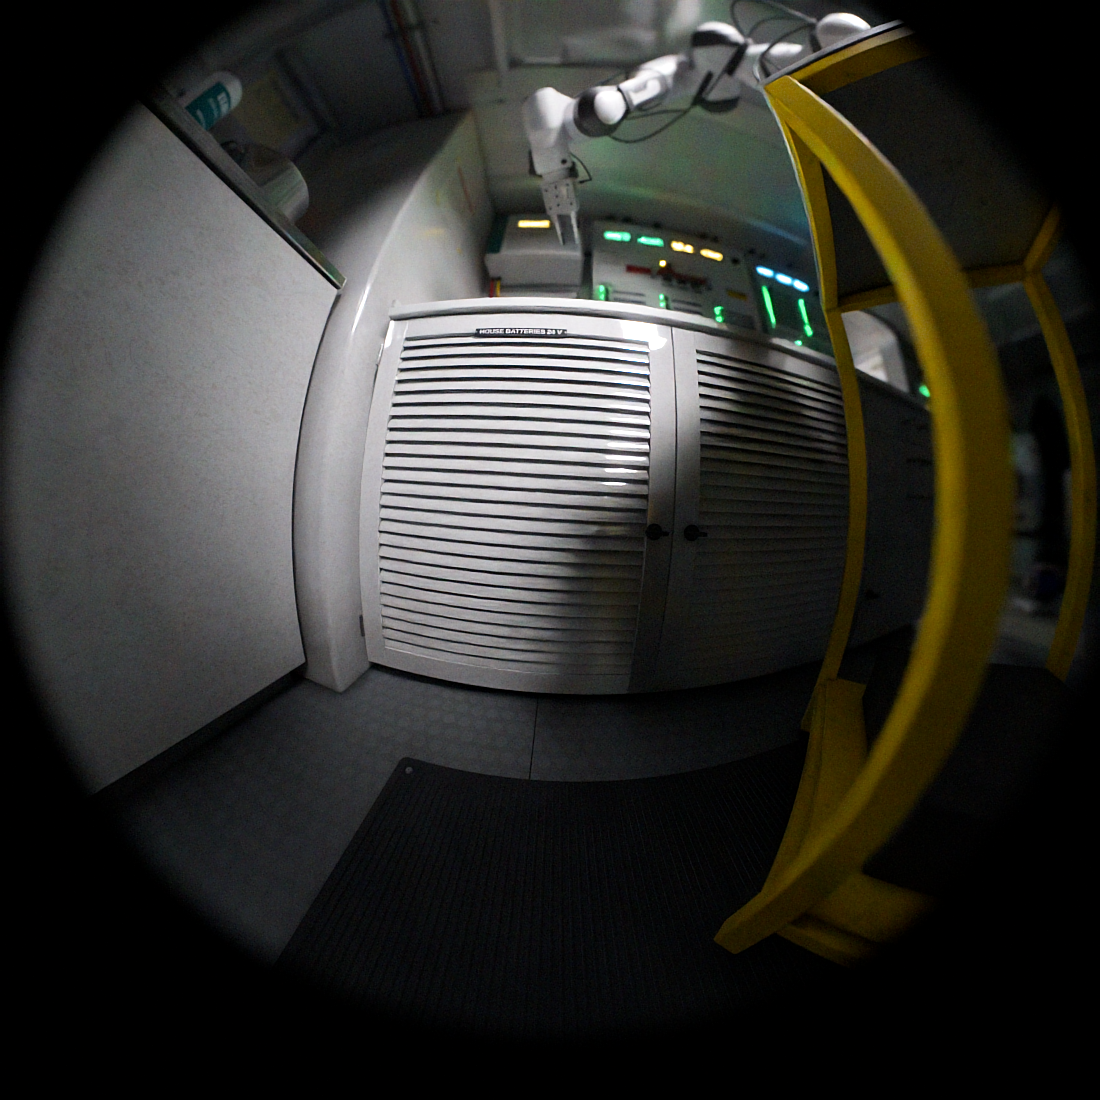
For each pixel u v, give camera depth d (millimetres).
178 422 139
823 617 422
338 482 394
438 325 438
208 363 164
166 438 126
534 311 440
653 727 368
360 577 416
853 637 407
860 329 1150
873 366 1477
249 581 241
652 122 464
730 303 854
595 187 765
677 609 414
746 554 428
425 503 427
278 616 284
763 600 422
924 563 417
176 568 135
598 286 853
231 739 144
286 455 317
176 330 111
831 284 243
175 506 141
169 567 126
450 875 107
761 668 407
